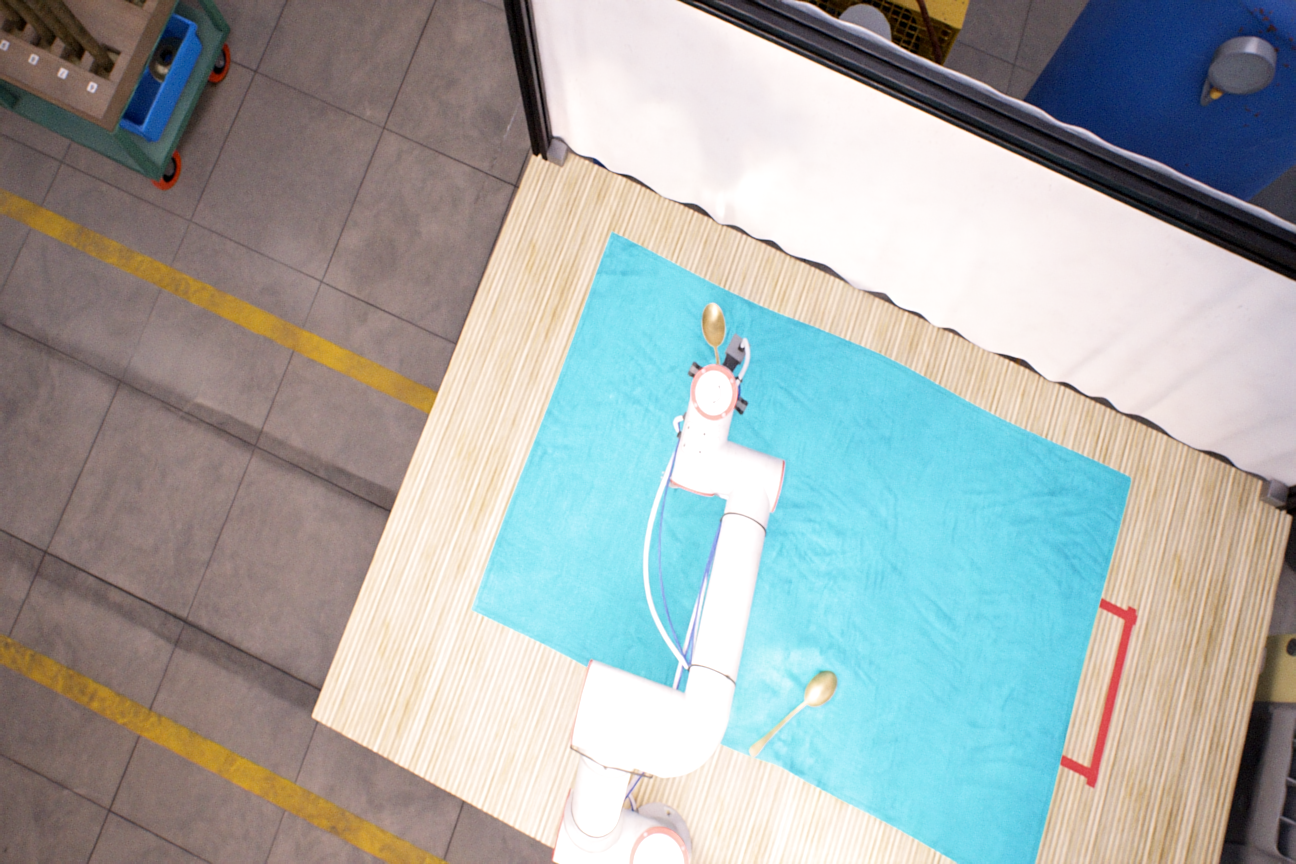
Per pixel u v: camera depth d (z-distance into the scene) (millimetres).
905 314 2166
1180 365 1857
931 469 2098
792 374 2138
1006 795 1970
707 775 1978
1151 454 2106
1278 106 1751
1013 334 2049
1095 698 2008
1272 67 1620
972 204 1716
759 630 2032
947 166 1655
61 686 2846
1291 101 1731
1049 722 1998
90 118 2692
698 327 2159
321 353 3040
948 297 2028
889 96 1475
